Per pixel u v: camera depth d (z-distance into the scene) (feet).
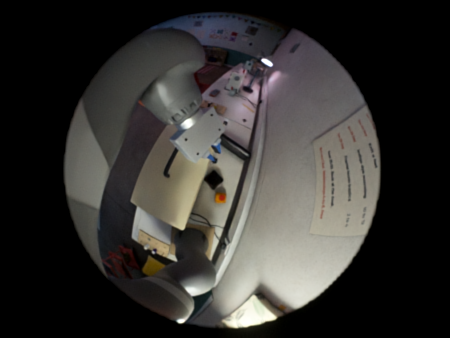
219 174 2.385
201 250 1.221
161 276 0.337
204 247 1.500
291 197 0.942
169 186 1.065
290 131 1.321
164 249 1.558
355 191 0.208
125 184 3.568
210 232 1.953
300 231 0.615
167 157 1.141
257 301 0.272
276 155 1.565
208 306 0.600
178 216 1.001
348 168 0.320
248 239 1.319
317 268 0.196
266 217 1.212
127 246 2.548
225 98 3.173
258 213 1.435
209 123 0.706
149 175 1.030
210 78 7.127
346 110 0.265
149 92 0.302
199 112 0.578
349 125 0.276
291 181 1.037
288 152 1.264
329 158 0.554
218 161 2.462
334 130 0.490
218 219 2.108
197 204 2.096
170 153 1.163
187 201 1.073
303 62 0.761
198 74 7.057
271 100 2.508
